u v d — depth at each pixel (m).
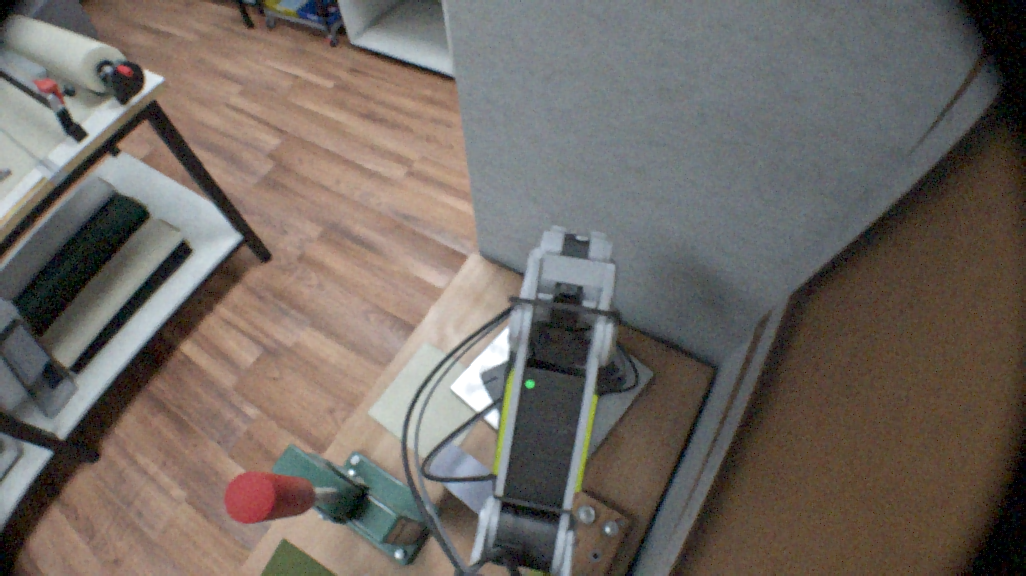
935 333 0.225
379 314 1.911
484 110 0.642
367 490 0.556
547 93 0.561
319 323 1.906
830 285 0.426
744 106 0.441
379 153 2.349
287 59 2.796
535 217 0.776
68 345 1.529
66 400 1.538
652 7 0.414
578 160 0.622
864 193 0.436
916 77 0.330
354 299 1.951
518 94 0.587
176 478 1.629
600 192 0.648
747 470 0.407
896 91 0.349
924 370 0.221
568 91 0.543
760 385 0.496
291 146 2.414
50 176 1.122
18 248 1.920
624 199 0.633
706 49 0.417
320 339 1.872
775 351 0.502
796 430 0.348
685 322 0.782
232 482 0.258
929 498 0.172
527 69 0.549
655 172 0.568
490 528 0.393
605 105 0.531
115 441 1.703
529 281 0.377
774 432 0.391
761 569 0.286
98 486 1.619
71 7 2.378
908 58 0.324
